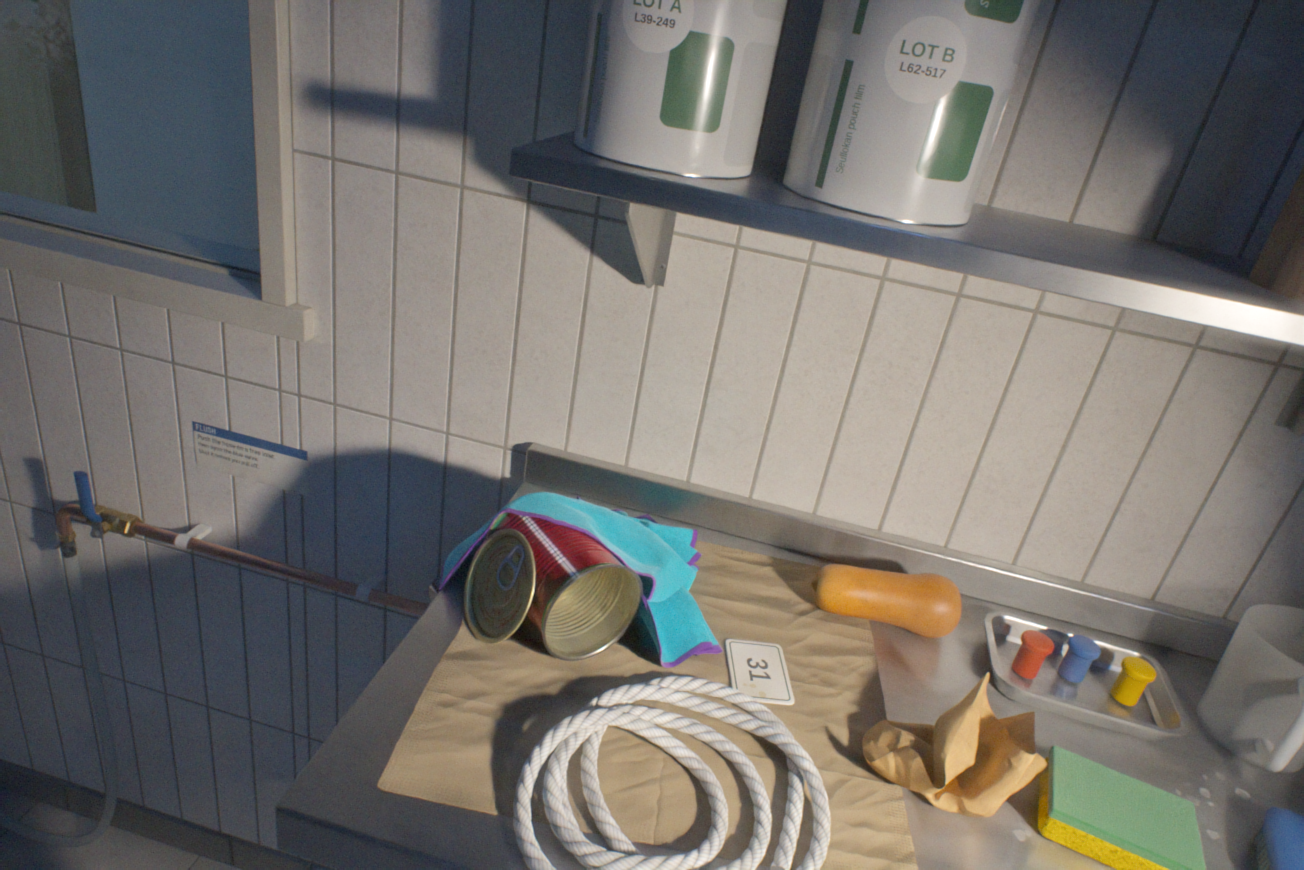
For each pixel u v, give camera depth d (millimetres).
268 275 873
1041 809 597
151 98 3027
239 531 1052
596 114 595
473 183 802
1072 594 817
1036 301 736
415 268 852
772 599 785
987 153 578
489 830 524
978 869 557
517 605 653
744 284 786
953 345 767
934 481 826
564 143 634
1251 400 732
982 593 838
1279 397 726
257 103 799
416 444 940
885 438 818
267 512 1029
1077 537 818
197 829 1327
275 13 760
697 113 573
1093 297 537
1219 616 819
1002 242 565
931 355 775
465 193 808
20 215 989
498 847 514
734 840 545
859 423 818
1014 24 527
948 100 535
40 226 969
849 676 706
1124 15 638
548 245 811
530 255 819
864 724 659
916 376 786
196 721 1224
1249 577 798
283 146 814
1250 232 680
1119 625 820
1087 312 731
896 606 748
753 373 820
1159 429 759
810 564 849
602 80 583
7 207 1021
